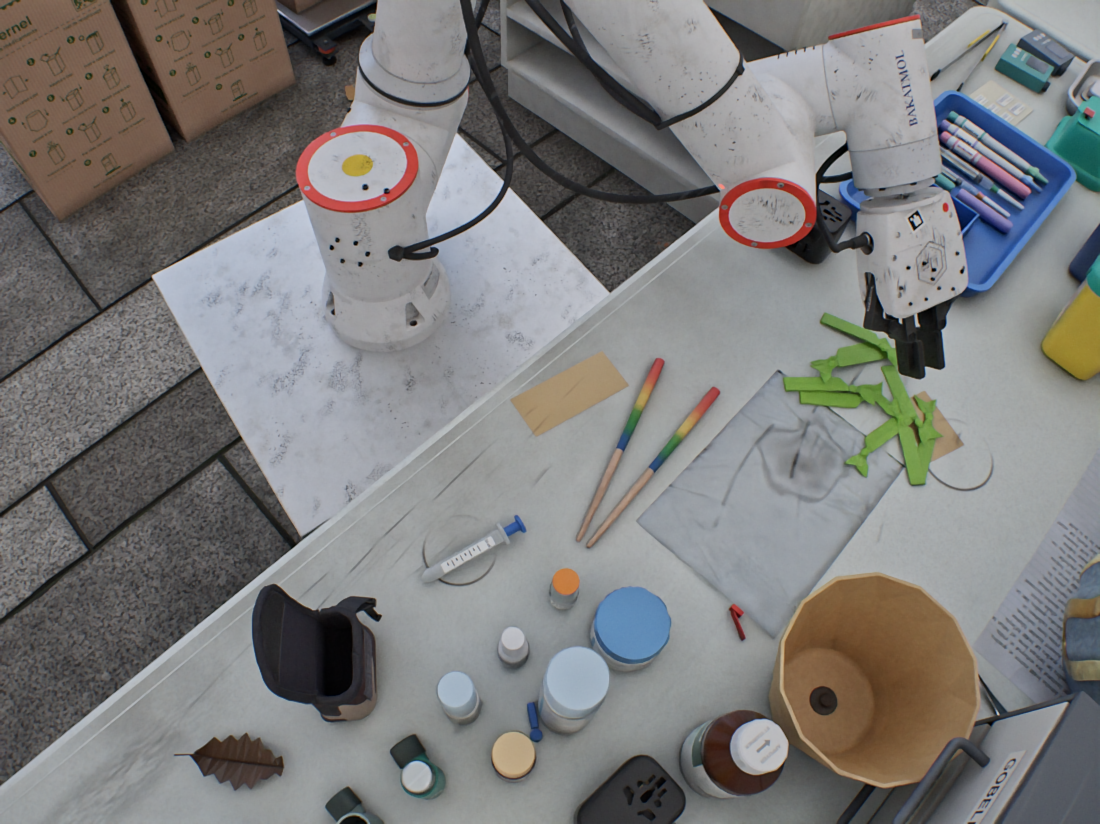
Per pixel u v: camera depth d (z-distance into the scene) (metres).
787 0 1.243
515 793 0.588
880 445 0.746
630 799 0.542
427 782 0.520
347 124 0.769
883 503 0.720
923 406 0.774
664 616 0.613
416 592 0.665
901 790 0.571
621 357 0.790
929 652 0.565
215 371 0.851
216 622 0.644
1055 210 0.926
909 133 0.626
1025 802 0.405
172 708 0.607
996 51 1.090
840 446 0.748
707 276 0.846
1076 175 0.951
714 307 0.826
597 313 0.816
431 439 0.739
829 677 0.632
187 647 0.632
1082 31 1.141
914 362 0.725
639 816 0.533
